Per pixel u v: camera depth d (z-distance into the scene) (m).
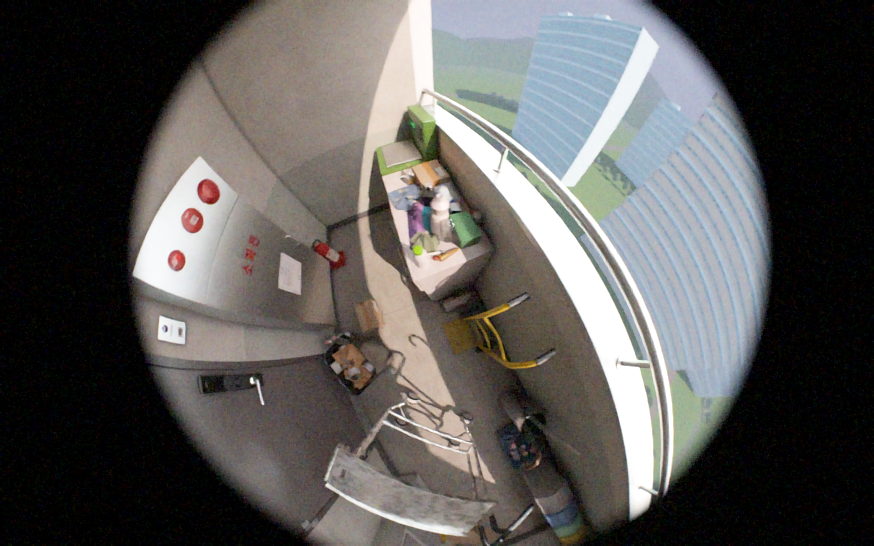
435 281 0.873
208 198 0.239
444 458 0.819
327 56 0.447
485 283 1.170
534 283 0.581
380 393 1.100
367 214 1.941
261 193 0.745
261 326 0.538
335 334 1.235
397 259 1.689
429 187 0.867
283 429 0.307
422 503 0.209
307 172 1.100
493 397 1.108
